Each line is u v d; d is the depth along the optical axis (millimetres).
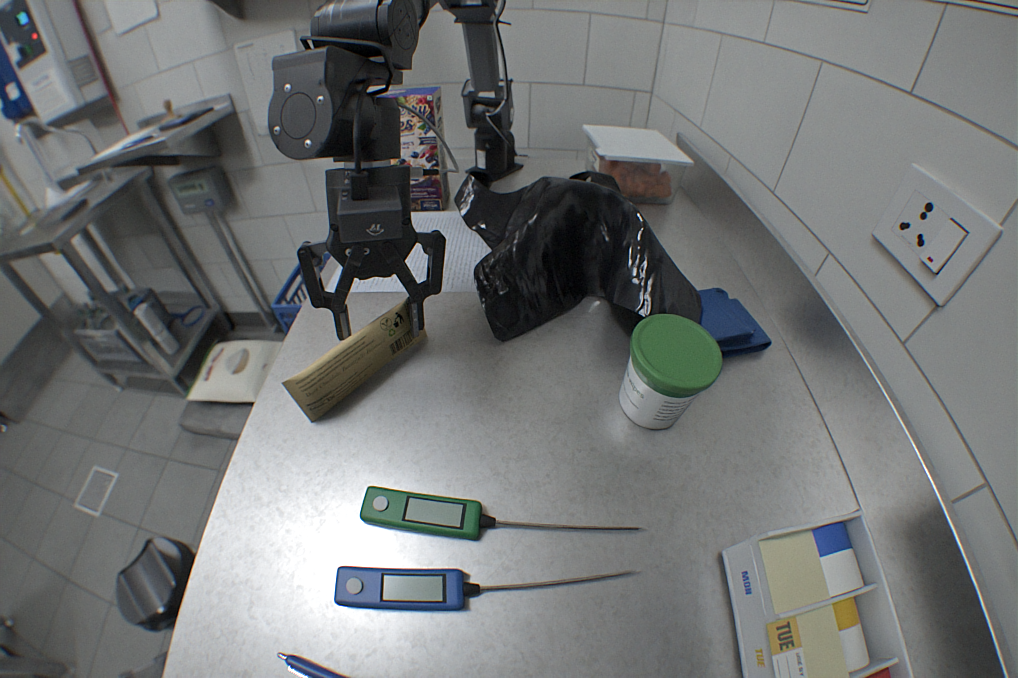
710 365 288
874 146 268
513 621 230
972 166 166
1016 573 113
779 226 452
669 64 760
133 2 574
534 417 351
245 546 251
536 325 433
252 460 306
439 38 806
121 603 539
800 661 149
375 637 216
